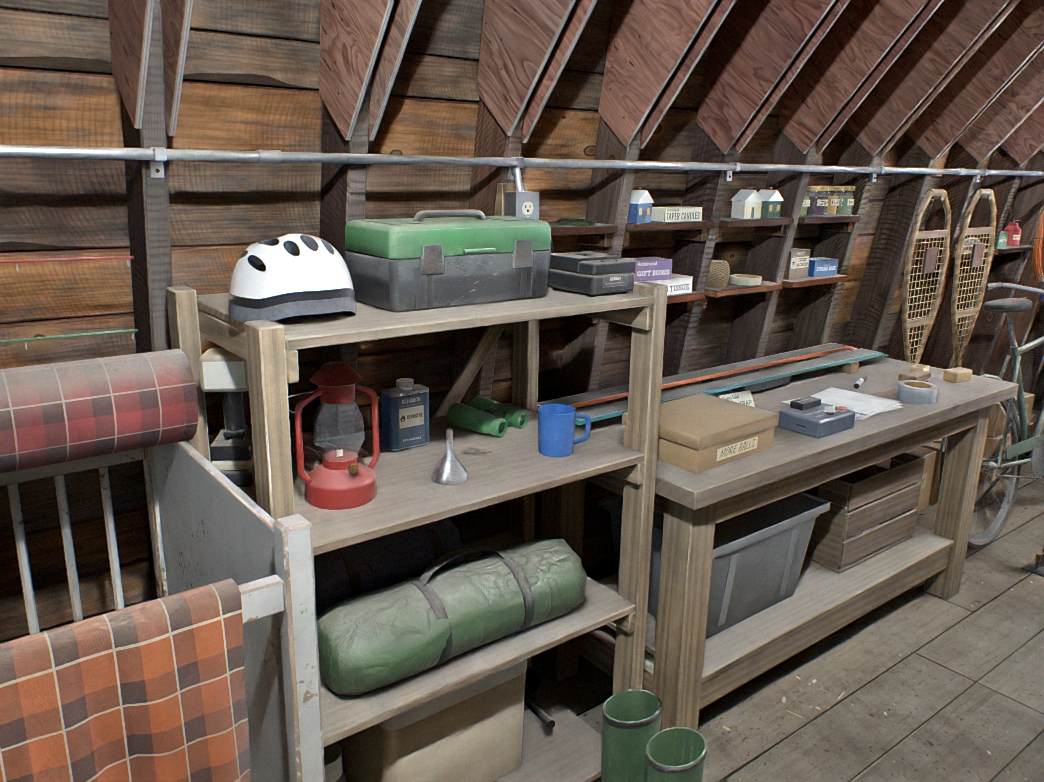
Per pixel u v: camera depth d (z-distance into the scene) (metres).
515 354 2.080
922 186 3.192
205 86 1.622
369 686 1.481
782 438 2.128
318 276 1.279
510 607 1.650
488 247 1.510
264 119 1.716
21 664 0.880
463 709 1.746
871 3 2.418
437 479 1.570
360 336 1.280
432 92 1.926
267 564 1.150
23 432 1.249
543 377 2.516
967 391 2.622
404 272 1.414
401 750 1.666
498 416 1.877
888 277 3.350
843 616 2.465
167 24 1.397
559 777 1.877
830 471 2.195
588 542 2.990
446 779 1.764
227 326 1.407
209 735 1.012
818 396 2.518
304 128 1.774
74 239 1.586
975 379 2.777
